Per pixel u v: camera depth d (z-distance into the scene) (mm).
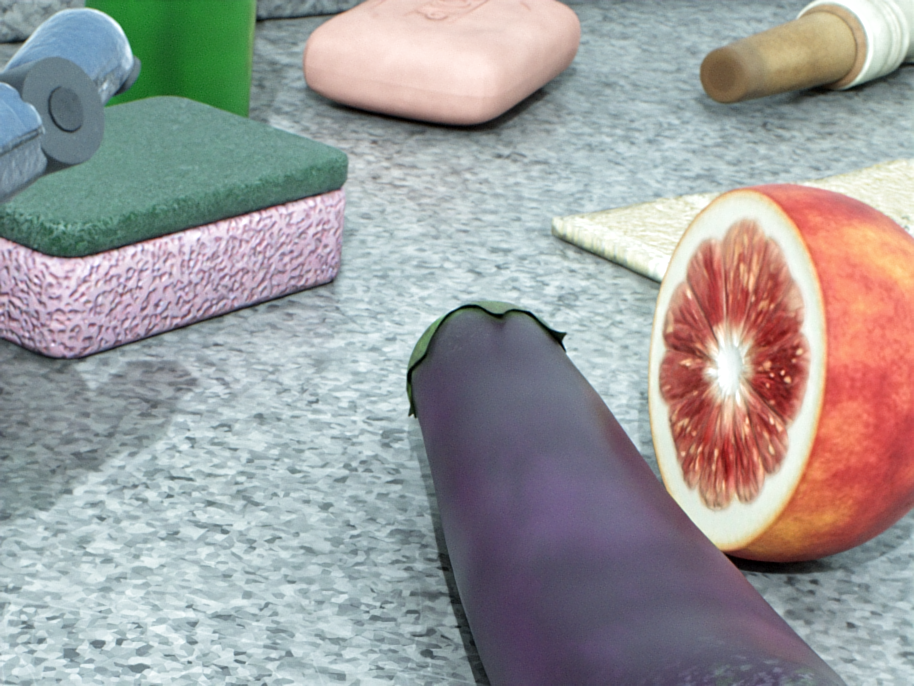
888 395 455
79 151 388
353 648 450
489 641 405
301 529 491
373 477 516
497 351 478
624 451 444
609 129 756
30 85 381
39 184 563
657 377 510
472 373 473
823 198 470
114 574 468
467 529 433
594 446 439
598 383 572
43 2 786
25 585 461
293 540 487
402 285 618
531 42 751
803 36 787
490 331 489
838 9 808
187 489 503
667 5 908
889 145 771
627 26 874
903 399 457
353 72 733
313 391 553
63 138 386
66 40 392
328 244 606
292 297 604
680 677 346
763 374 470
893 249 463
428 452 478
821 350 452
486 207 678
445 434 465
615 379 575
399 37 731
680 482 501
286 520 494
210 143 600
